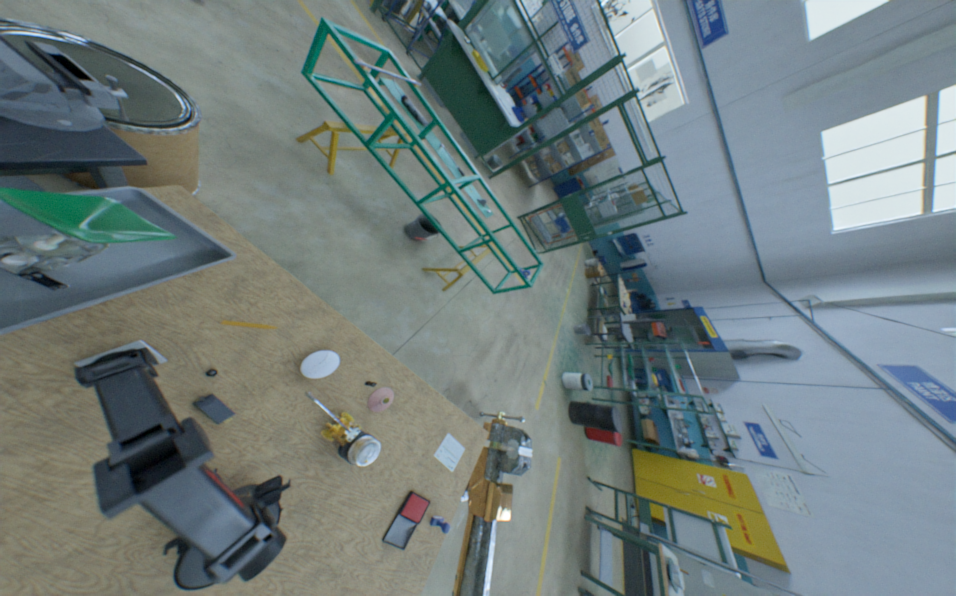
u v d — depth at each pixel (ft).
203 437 1.147
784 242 21.707
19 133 1.700
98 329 1.657
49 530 1.331
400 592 2.352
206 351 1.982
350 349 2.798
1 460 1.306
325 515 2.157
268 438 2.066
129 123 2.562
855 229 19.365
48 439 1.413
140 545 1.501
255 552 1.174
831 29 14.321
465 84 11.368
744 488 11.685
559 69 9.735
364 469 2.489
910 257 19.203
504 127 11.879
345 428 2.169
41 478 1.363
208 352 1.988
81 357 1.576
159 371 1.779
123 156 2.025
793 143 17.637
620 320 16.422
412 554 2.535
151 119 2.683
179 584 1.405
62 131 1.840
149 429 1.139
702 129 18.982
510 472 5.335
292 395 2.279
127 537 1.481
